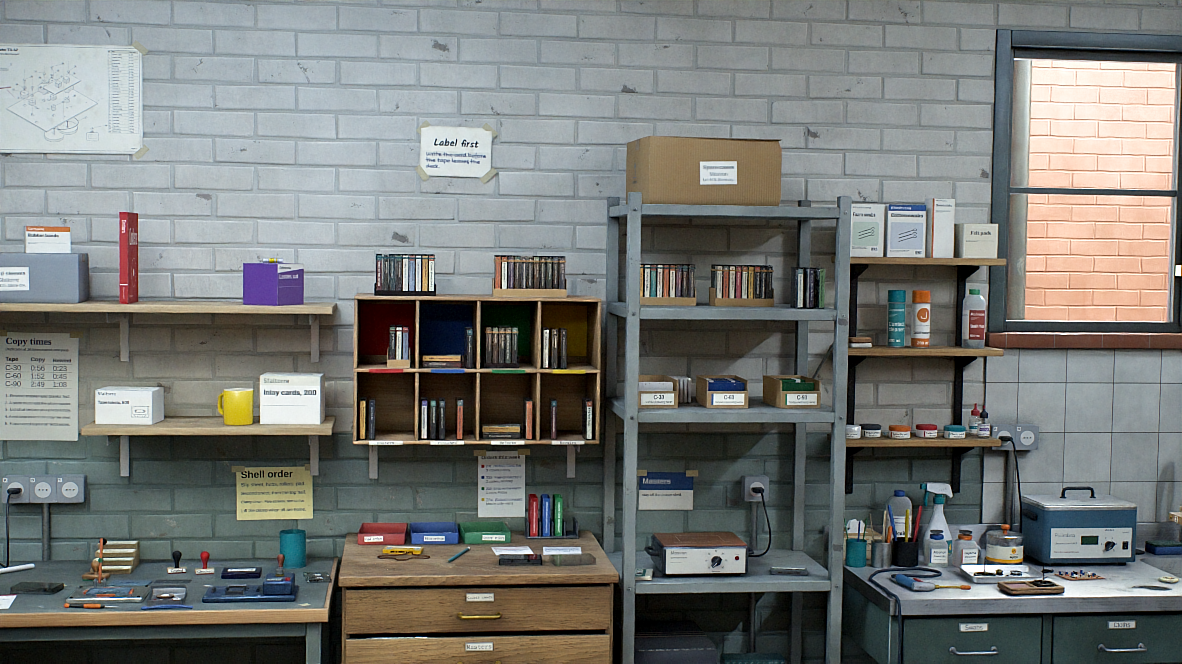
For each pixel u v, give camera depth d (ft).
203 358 13.764
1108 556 13.998
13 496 13.474
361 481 14.009
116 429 12.803
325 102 13.779
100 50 13.495
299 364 13.874
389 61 13.841
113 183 13.581
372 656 12.228
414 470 14.062
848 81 14.378
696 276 14.302
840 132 14.395
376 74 13.820
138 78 13.544
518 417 14.127
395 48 13.827
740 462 14.456
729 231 14.326
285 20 13.697
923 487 14.337
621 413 13.107
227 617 11.870
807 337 14.269
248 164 13.733
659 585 12.909
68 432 13.643
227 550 13.884
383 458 14.032
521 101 14.000
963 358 14.509
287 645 14.003
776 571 13.298
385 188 13.891
